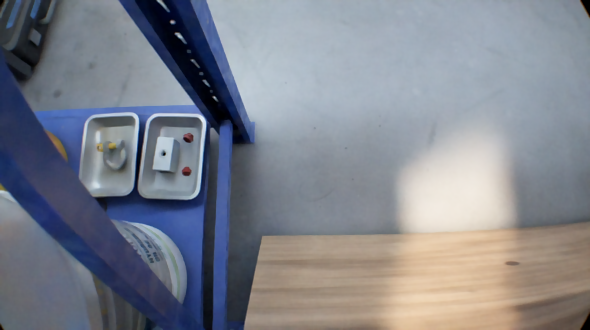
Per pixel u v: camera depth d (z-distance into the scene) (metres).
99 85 0.847
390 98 0.848
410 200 0.783
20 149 0.125
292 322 0.430
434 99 0.850
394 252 0.654
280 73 0.861
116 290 0.238
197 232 0.621
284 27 0.896
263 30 0.893
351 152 0.810
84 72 0.857
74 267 0.254
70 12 0.911
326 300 0.484
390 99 0.847
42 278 0.253
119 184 0.641
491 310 0.432
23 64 0.811
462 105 0.847
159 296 0.281
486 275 0.537
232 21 0.899
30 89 0.845
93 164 0.644
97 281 0.290
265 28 0.895
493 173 0.802
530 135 0.830
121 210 0.629
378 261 0.614
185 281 0.583
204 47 0.382
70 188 0.162
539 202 0.785
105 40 0.883
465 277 0.536
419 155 0.811
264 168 0.797
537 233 0.717
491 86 0.864
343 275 0.562
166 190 0.637
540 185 0.796
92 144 0.648
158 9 0.369
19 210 0.267
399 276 0.553
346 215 0.772
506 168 0.806
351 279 0.548
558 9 0.954
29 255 0.257
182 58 0.490
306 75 0.860
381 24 0.905
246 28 0.894
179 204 0.634
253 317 0.441
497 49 0.896
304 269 0.586
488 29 0.913
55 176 0.150
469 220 0.772
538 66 0.887
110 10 0.910
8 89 0.115
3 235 0.260
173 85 0.848
